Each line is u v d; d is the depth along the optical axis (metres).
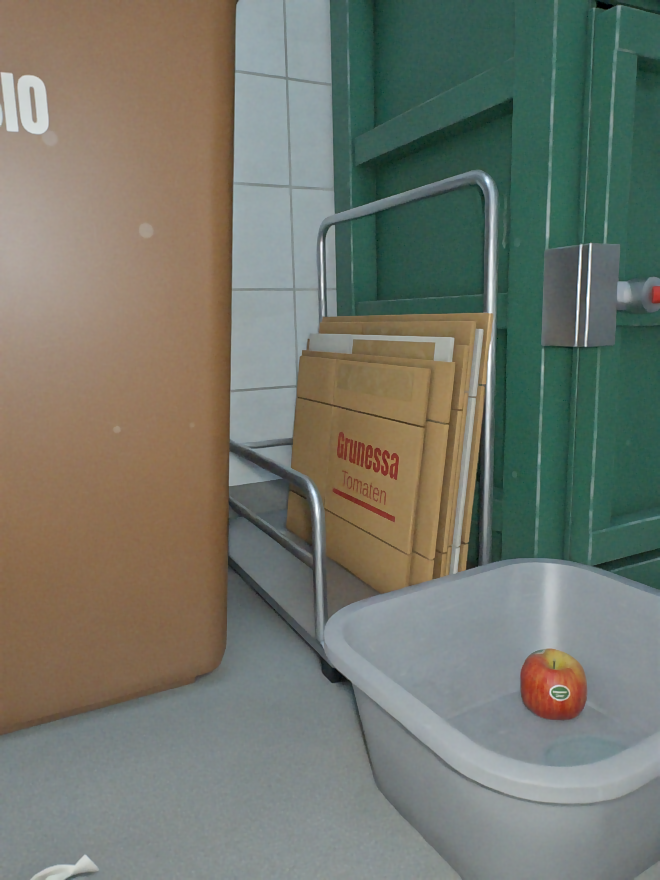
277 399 1.382
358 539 1.018
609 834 0.472
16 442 0.642
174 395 0.702
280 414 1.391
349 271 1.288
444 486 0.878
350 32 1.202
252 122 1.267
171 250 0.666
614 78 0.777
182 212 0.662
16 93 0.576
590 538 0.884
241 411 1.351
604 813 0.458
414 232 1.179
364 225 1.276
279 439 1.310
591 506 0.878
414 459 0.887
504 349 1.004
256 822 0.592
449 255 1.098
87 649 0.724
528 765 0.436
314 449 1.161
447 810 0.516
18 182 0.593
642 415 0.943
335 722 0.735
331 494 1.101
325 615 0.822
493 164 0.982
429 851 0.555
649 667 0.690
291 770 0.659
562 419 0.890
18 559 0.669
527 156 0.843
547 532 0.912
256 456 0.961
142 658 0.756
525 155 0.846
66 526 0.683
